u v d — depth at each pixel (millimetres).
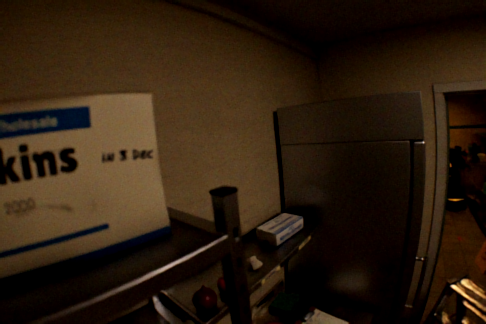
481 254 1697
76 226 222
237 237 310
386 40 1303
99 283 190
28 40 392
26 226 179
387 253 853
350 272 985
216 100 895
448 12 892
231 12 922
